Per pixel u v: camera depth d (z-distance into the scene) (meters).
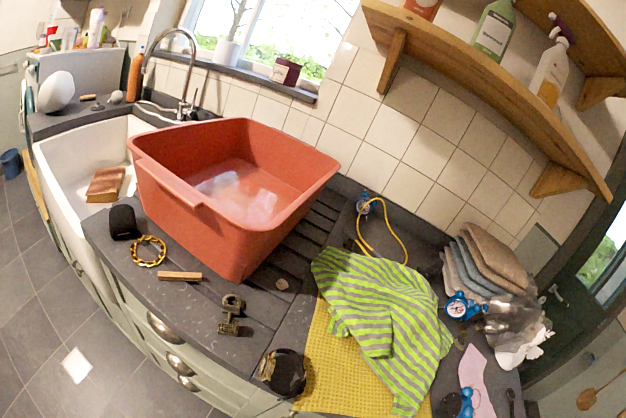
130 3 0.600
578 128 0.406
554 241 0.593
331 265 0.449
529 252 0.650
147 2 0.593
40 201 0.648
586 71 0.286
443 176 0.652
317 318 0.357
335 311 0.363
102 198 0.600
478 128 0.554
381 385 0.290
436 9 0.305
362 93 0.621
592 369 0.673
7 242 0.487
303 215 0.542
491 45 0.296
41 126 0.342
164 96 0.794
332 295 0.367
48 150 0.394
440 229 0.729
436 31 0.302
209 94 0.749
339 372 0.290
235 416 0.618
